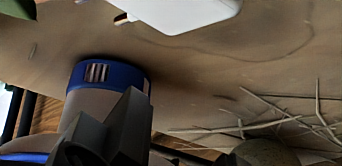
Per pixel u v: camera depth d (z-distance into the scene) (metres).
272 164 0.468
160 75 0.428
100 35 0.386
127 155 0.125
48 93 0.489
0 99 3.268
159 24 0.235
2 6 0.116
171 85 0.441
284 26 0.345
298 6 0.324
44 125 1.222
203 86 0.435
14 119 1.348
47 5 0.361
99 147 0.141
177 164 0.602
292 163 0.477
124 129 0.134
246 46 0.372
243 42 0.368
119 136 0.133
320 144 0.507
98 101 0.396
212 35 0.366
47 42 0.405
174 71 0.419
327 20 0.333
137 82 0.409
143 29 0.371
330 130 0.470
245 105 0.455
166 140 0.795
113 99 0.398
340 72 0.386
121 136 0.131
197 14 0.224
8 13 0.118
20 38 0.406
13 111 1.350
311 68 0.387
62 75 0.452
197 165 0.613
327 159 0.530
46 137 0.361
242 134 0.505
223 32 0.361
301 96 0.427
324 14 0.328
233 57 0.388
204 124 0.503
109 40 0.390
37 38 0.402
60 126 0.403
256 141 0.486
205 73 0.415
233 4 0.220
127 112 0.143
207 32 0.363
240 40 0.367
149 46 0.390
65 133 0.153
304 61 0.379
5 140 1.330
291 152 0.488
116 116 0.152
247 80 0.416
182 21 0.230
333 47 0.359
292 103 0.440
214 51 0.384
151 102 0.475
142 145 0.133
